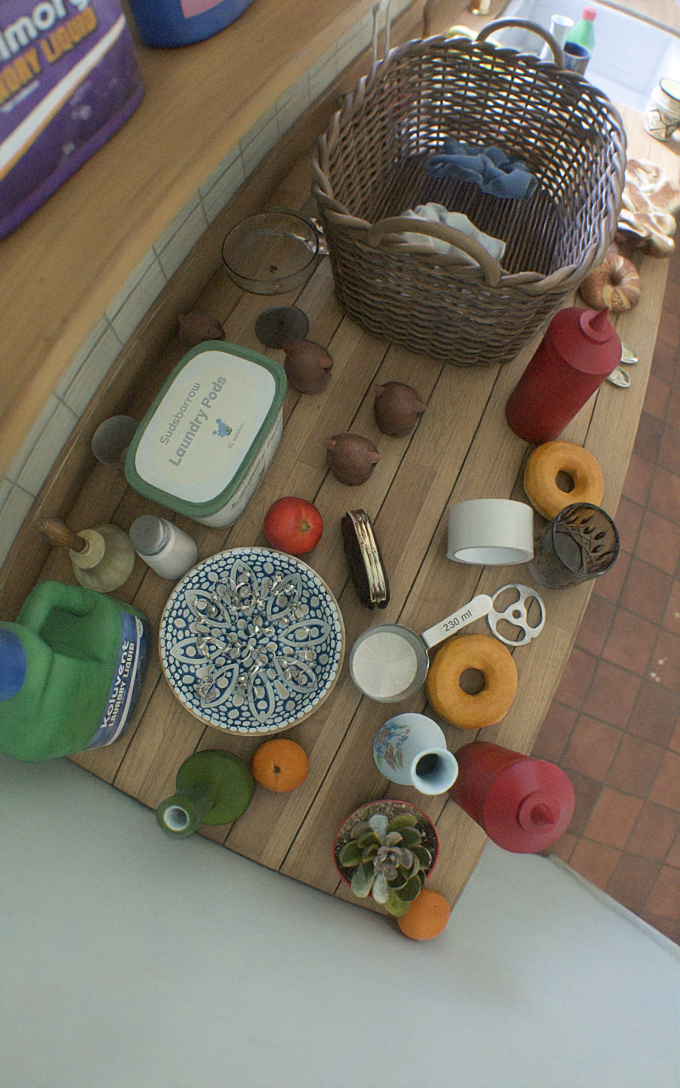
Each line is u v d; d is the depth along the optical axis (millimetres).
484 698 592
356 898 576
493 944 588
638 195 706
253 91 260
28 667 401
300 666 630
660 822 1397
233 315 734
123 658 548
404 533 665
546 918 775
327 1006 338
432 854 516
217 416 583
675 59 942
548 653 631
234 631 639
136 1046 218
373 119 637
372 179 724
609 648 1517
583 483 642
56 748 444
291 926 460
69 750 478
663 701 1477
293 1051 267
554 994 471
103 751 616
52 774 548
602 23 1038
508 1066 309
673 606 1537
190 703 599
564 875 1211
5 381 221
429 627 641
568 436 688
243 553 633
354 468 612
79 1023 215
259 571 645
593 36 990
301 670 629
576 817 1415
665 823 1395
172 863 488
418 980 431
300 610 625
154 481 570
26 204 232
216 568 634
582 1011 438
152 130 255
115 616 534
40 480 606
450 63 634
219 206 686
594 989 507
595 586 1557
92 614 528
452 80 663
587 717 1477
